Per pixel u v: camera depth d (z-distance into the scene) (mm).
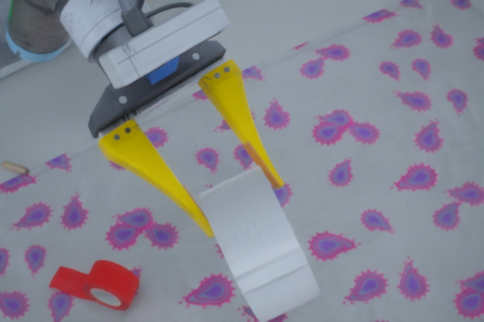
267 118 751
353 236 654
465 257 630
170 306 622
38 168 730
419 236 649
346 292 619
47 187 713
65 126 765
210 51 534
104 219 685
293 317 607
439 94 758
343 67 792
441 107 746
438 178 688
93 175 719
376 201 677
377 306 607
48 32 592
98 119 494
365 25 834
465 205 666
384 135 727
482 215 657
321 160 712
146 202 694
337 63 796
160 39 458
